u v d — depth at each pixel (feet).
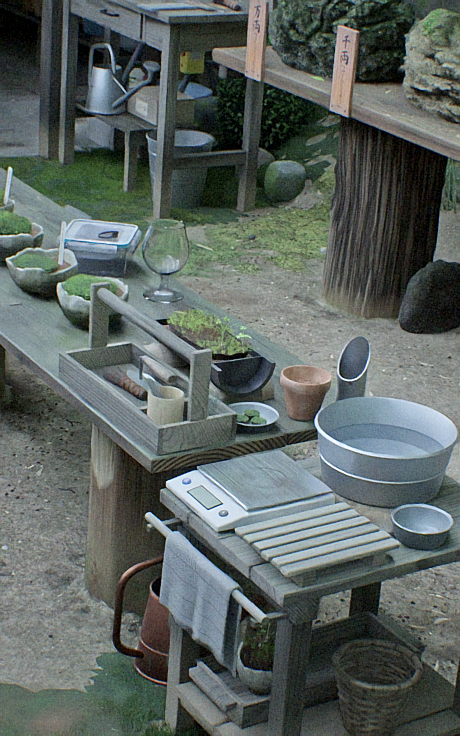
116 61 22.761
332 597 10.489
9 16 27.792
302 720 8.567
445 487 8.721
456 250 17.018
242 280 16.283
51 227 12.141
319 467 8.844
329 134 19.812
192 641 8.759
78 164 19.849
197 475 8.455
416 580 10.802
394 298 15.351
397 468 8.292
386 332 15.178
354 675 8.604
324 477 8.614
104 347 9.503
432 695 8.877
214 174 19.936
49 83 19.633
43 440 12.394
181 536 8.190
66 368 9.321
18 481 11.709
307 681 8.868
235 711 8.472
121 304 9.116
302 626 7.722
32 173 19.347
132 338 10.107
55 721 8.959
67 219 12.359
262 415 9.091
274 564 7.608
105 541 9.960
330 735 8.456
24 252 10.866
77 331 10.152
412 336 15.122
